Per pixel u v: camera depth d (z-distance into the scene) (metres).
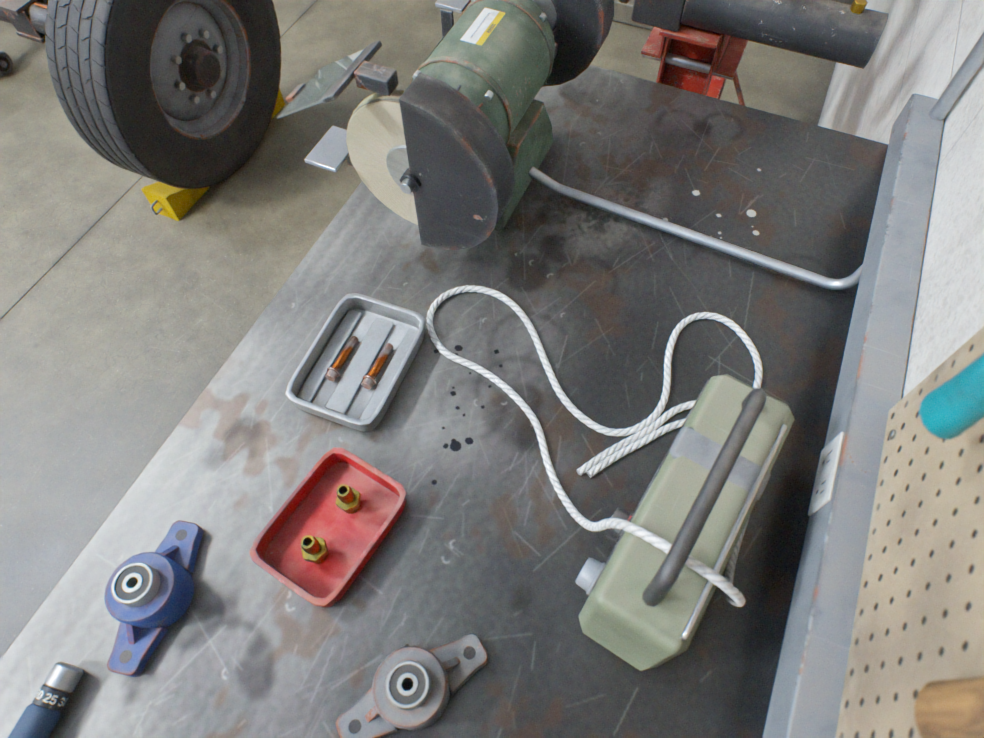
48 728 0.637
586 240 0.968
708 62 1.351
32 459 1.767
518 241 0.968
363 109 0.756
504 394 0.840
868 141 1.071
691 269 0.940
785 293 0.918
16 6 2.081
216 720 0.657
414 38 2.686
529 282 0.930
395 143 0.780
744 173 1.035
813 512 0.677
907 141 0.890
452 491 0.775
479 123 0.727
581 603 0.711
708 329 0.888
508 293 0.920
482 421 0.821
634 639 0.578
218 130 2.159
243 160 2.293
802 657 0.570
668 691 0.668
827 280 0.905
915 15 1.401
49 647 0.692
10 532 1.667
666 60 1.355
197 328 1.977
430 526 0.755
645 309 0.905
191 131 2.089
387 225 0.984
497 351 0.872
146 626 0.676
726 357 0.866
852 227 0.978
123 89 1.753
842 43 1.092
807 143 1.069
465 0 1.010
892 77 1.394
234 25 2.087
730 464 0.571
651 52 1.339
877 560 0.568
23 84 2.551
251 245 2.138
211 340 1.955
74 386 1.879
